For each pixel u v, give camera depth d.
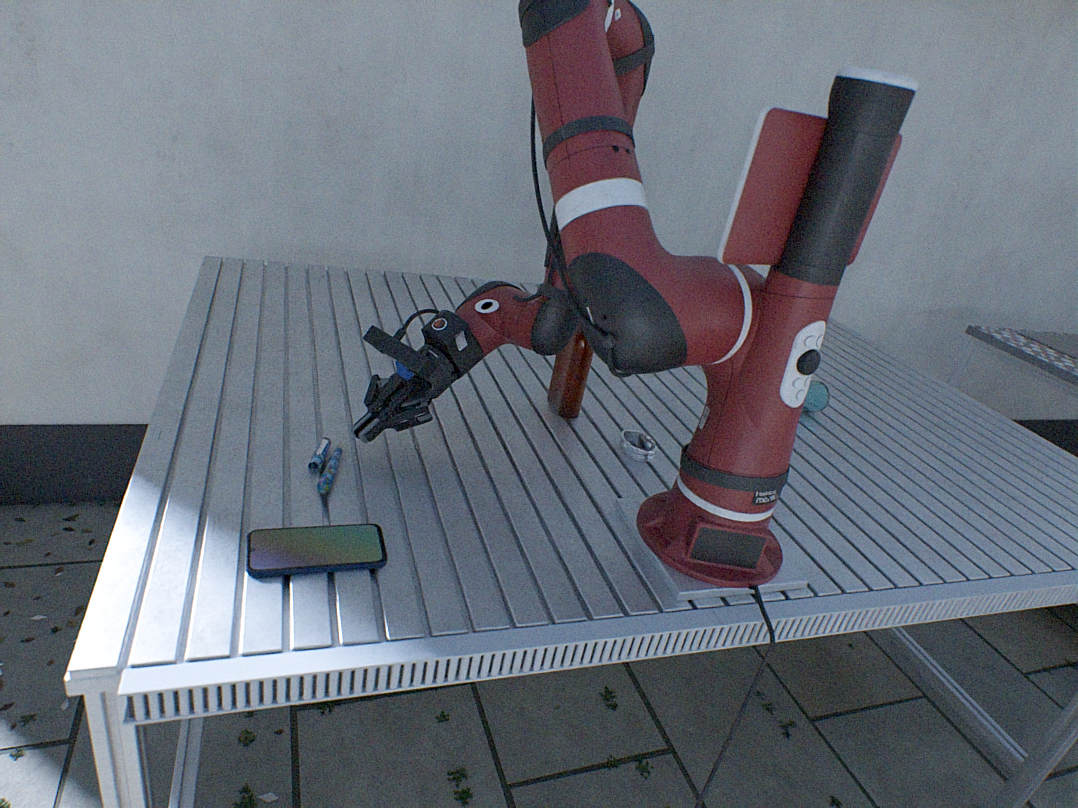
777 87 2.241
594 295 0.755
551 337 1.021
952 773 1.835
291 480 0.949
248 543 0.809
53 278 1.831
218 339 1.296
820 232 0.749
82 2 1.577
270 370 1.224
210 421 1.042
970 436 1.561
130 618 0.697
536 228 2.208
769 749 1.796
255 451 0.994
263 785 1.473
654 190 2.278
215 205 1.872
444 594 0.807
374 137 1.920
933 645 2.289
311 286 1.639
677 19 2.032
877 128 0.698
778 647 2.144
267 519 0.868
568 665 0.800
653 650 0.836
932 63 2.387
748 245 0.752
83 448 2.069
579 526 0.980
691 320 0.763
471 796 1.534
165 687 0.637
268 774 1.496
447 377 1.051
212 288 1.515
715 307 0.781
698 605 0.873
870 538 1.099
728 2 2.056
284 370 1.259
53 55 1.606
